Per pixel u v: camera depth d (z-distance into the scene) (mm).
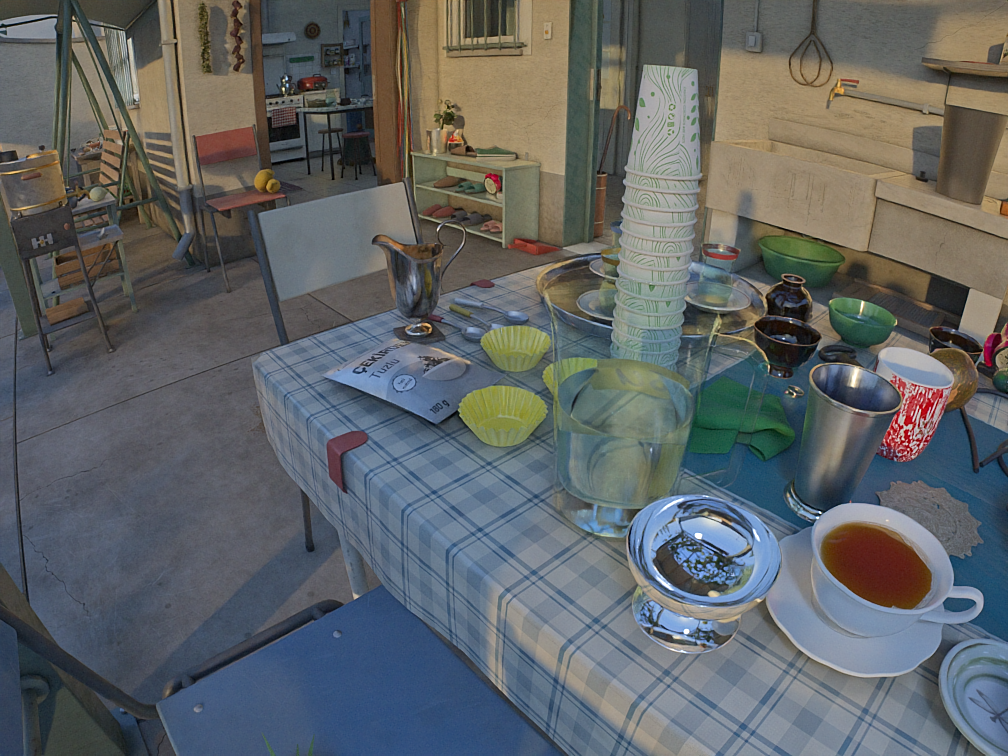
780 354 639
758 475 514
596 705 351
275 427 685
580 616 384
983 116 1367
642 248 590
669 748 309
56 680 731
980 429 574
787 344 627
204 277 3227
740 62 2366
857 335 727
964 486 486
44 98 4413
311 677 639
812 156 2237
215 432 1859
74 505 1494
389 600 751
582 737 373
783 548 411
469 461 532
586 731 367
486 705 620
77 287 2516
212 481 1639
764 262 2303
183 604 1235
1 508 1443
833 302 784
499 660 431
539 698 403
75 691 772
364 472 519
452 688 639
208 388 2109
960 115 1409
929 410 482
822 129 2194
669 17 4930
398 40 3582
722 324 799
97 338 2520
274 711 592
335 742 567
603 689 342
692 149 541
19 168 1864
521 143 3581
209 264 3373
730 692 326
